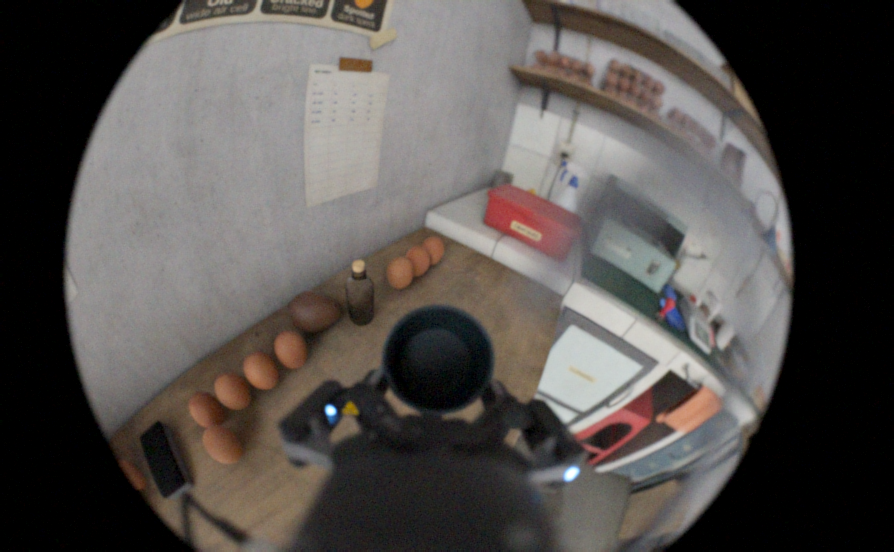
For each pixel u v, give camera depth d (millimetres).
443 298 402
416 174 487
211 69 81
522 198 554
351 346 296
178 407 129
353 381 256
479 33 350
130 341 87
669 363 324
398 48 250
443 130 479
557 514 488
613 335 420
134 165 58
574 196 604
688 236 457
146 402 97
